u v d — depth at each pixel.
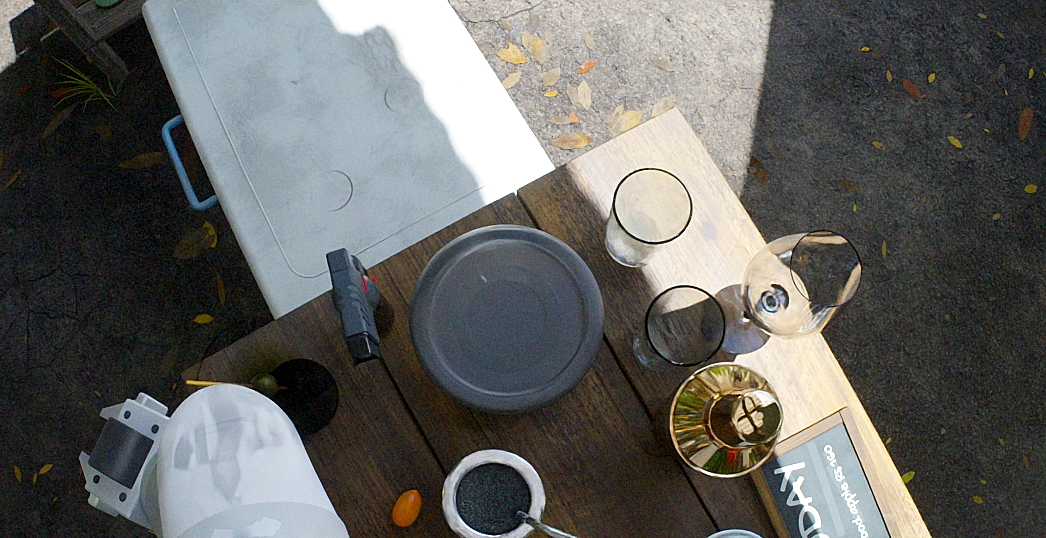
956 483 1.586
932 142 1.771
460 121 1.021
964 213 1.731
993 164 1.762
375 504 0.719
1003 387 1.635
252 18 1.057
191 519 0.297
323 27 1.053
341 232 0.987
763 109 1.781
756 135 1.766
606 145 0.800
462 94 1.030
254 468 0.323
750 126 1.770
